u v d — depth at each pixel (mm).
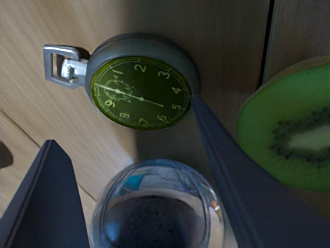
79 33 95
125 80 98
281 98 81
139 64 91
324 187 94
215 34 92
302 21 86
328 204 209
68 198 78
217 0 82
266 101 84
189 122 133
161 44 88
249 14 85
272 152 94
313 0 81
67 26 93
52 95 123
